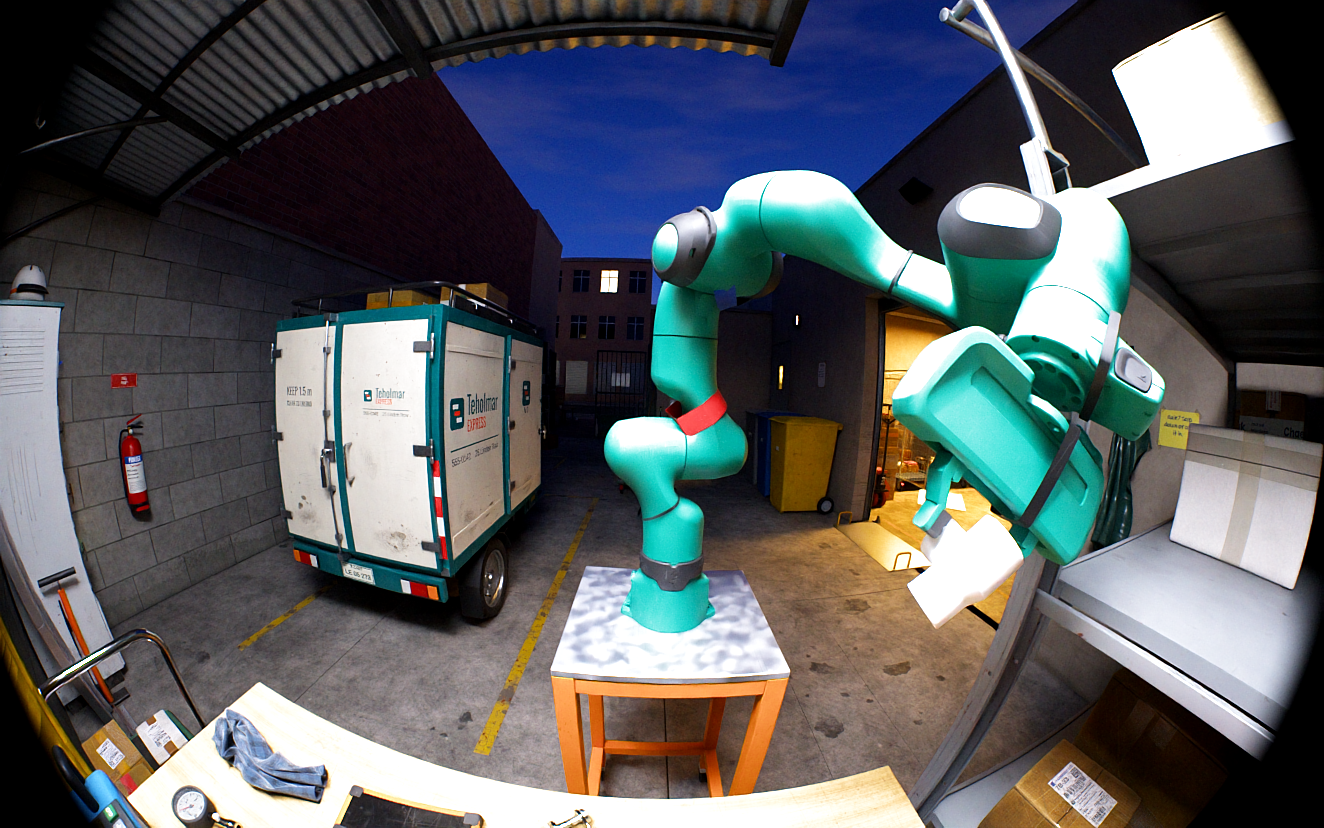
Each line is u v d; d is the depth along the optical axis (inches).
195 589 44.69
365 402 49.89
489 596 70.87
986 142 60.46
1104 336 5.24
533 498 117.74
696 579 26.80
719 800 11.79
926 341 215.90
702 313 23.68
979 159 64.96
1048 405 6.37
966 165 70.50
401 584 52.93
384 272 132.32
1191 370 20.22
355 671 46.96
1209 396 16.66
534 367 95.60
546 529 129.70
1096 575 9.69
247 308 67.65
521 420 87.42
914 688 50.46
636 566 106.65
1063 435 6.28
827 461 153.57
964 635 62.14
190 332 48.63
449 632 66.03
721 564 109.44
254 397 74.12
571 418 516.02
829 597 87.95
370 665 49.86
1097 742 7.93
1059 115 35.31
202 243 46.52
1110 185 6.79
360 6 18.22
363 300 123.03
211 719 20.36
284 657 42.19
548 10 26.50
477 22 26.21
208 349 55.50
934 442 8.39
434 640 62.32
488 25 26.85
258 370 75.04
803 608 83.69
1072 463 6.48
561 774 37.65
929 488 8.16
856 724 45.23
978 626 63.90
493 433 73.15
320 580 71.06
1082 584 9.49
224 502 61.45
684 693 21.04
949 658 56.07
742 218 17.85
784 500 155.18
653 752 36.90
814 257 16.36
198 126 19.05
